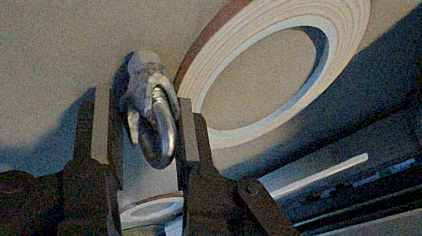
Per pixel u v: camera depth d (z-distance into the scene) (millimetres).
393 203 275
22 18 56
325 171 165
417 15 103
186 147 77
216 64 86
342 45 99
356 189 298
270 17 74
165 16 67
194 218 61
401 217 234
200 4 67
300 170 268
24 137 97
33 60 67
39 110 86
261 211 73
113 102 76
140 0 61
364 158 151
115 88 87
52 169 129
